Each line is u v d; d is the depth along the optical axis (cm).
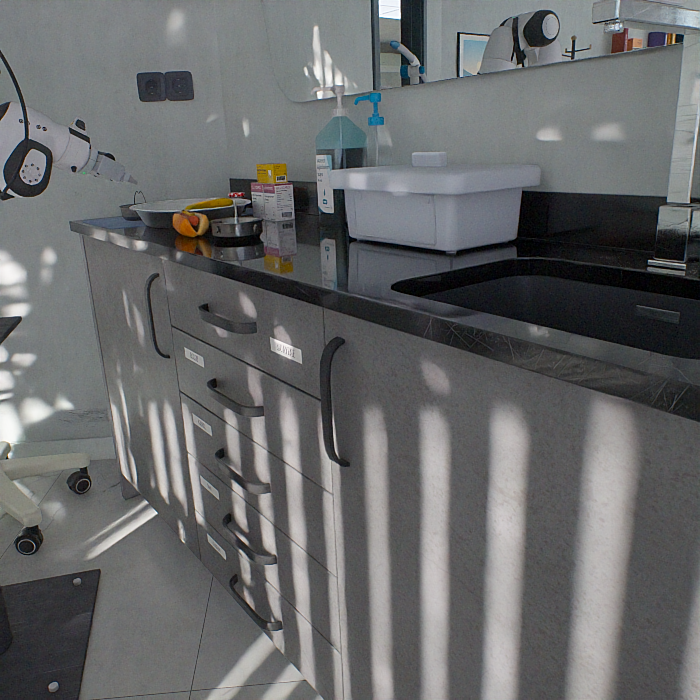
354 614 101.3
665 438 52.9
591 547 61.3
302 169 175.4
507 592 72.0
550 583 66.5
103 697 132.4
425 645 87.3
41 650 143.9
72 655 142.1
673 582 55.1
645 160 99.8
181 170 208.0
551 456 62.8
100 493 211.3
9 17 191.5
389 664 96.0
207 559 153.3
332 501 99.4
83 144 137.1
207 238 135.7
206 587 164.1
